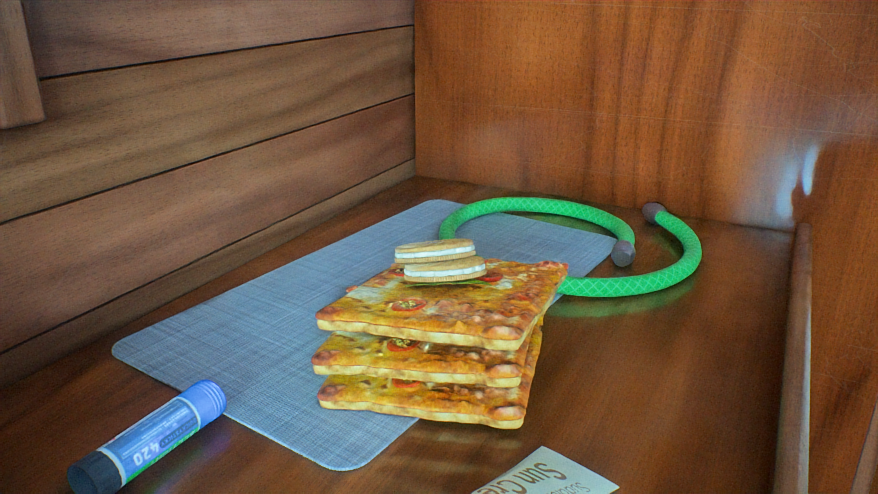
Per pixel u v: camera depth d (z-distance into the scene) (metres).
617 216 0.804
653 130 0.794
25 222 0.472
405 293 0.481
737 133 0.754
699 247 0.677
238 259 0.671
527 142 0.870
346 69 0.776
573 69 0.813
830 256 0.751
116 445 0.379
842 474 0.825
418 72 0.908
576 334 0.547
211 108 0.605
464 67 0.875
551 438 0.427
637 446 0.420
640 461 0.407
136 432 0.390
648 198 0.822
